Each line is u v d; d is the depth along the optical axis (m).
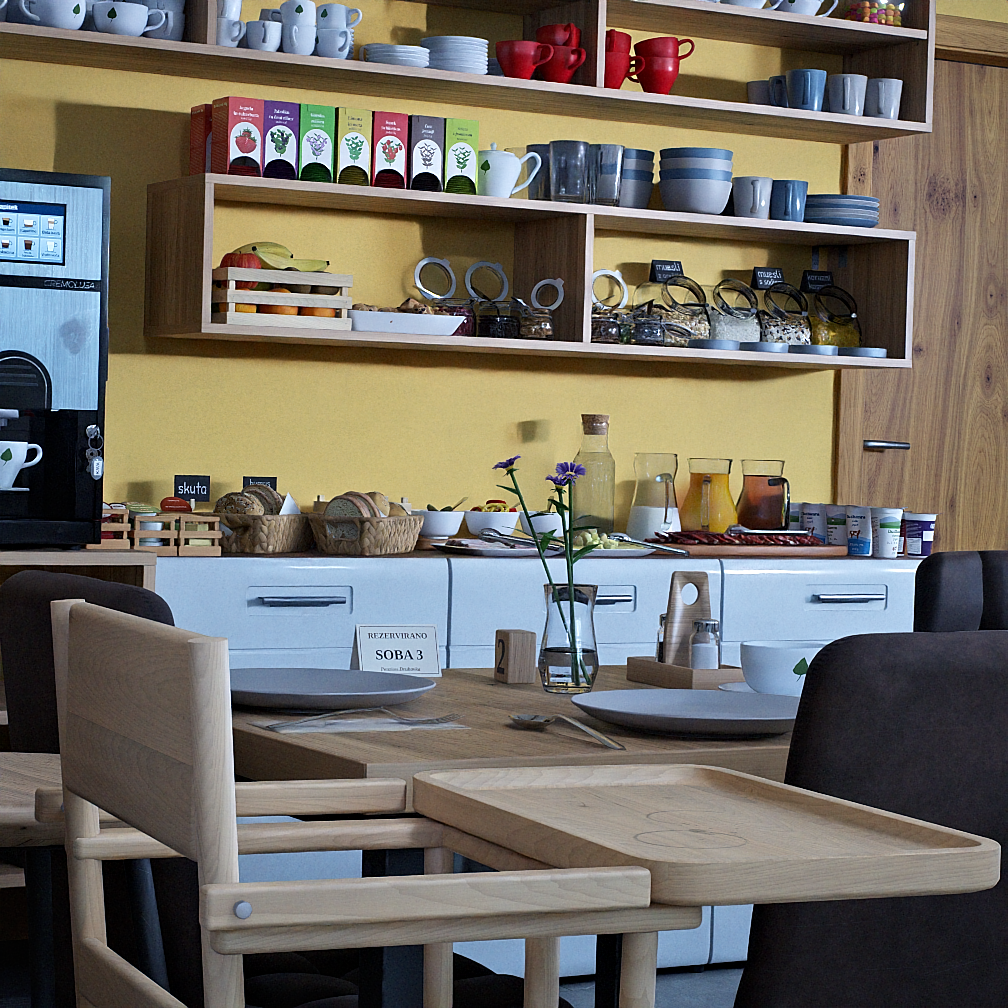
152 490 4.886
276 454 5.011
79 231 4.214
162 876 2.366
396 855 2.251
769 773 2.390
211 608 4.425
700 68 5.465
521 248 5.227
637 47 5.105
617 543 4.934
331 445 5.069
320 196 4.809
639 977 1.551
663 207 5.431
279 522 4.613
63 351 4.208
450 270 5.168
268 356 4.995
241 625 4.454
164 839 1.509
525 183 5.004
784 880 1.541
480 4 5.119
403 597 4.608
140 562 4.278
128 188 4.841
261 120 4.689
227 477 4.962
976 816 2.074
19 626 2.575
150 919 2.080
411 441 5.156
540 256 5.159
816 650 2.740
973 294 5.994
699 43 5.461
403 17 5.113
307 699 2.524
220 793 1.441
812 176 5.619
